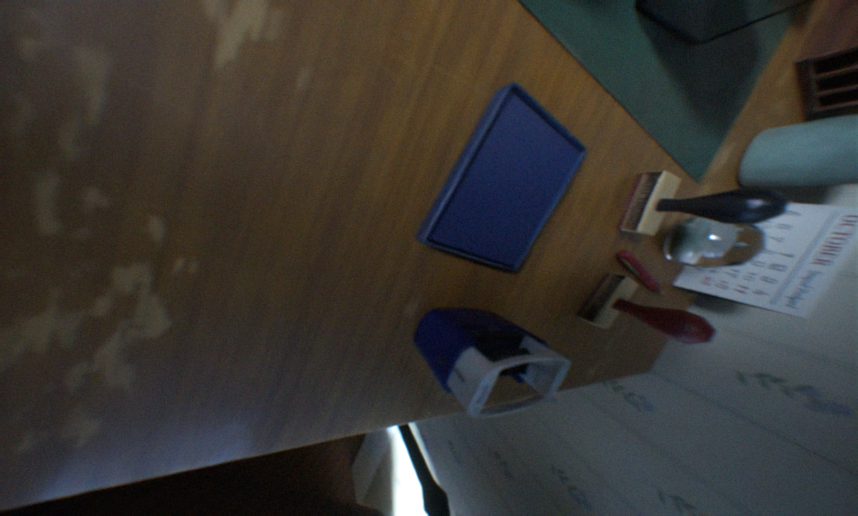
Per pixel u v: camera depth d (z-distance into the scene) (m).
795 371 0.305
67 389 0.086
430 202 0.124
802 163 0.242
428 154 0.116
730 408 0.338
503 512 0.553
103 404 0.092
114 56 0.068
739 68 0.212
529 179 0.136
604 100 0.155
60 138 0.068
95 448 0.095
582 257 0.200
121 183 0.076
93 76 0.067
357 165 0.104
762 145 0.261
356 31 0.089
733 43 0.195
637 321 0.296
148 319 0.089
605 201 0.190
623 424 0.425
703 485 0.338
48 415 0.086
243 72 0.080
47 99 0.065
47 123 0.066
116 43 0.067
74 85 0.066
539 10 0.116
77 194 0.073
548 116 0.126
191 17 0.071
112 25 0.066
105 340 0.086
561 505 0.467
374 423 0.157
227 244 0.093
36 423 0.085
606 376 0.309
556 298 0.203
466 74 0.112
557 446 0.500
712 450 0.340
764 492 0.300
